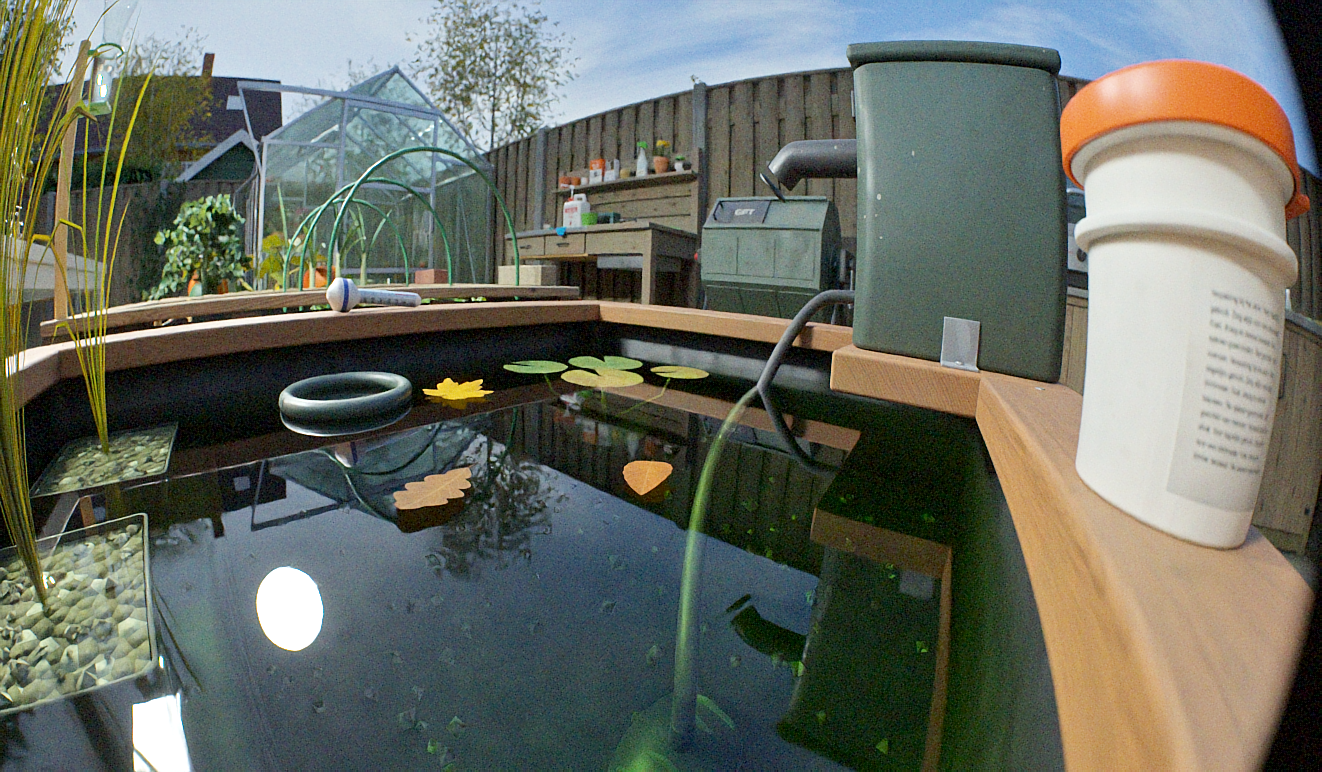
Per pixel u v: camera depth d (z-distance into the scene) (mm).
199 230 1198
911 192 368
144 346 377
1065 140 88
